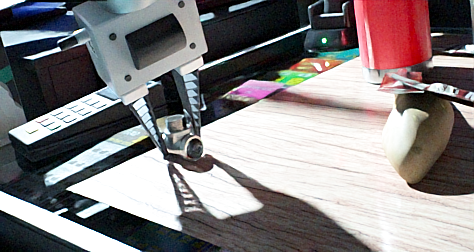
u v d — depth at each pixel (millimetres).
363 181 601
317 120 768
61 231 608
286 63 1190
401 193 568
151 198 644
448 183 571
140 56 602
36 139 796
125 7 587
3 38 1179
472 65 861
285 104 842
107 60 605
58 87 1000
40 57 973
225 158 707
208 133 789
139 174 706
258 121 799
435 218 521
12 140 848
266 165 671
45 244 629
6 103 947
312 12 1064
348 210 555
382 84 683
